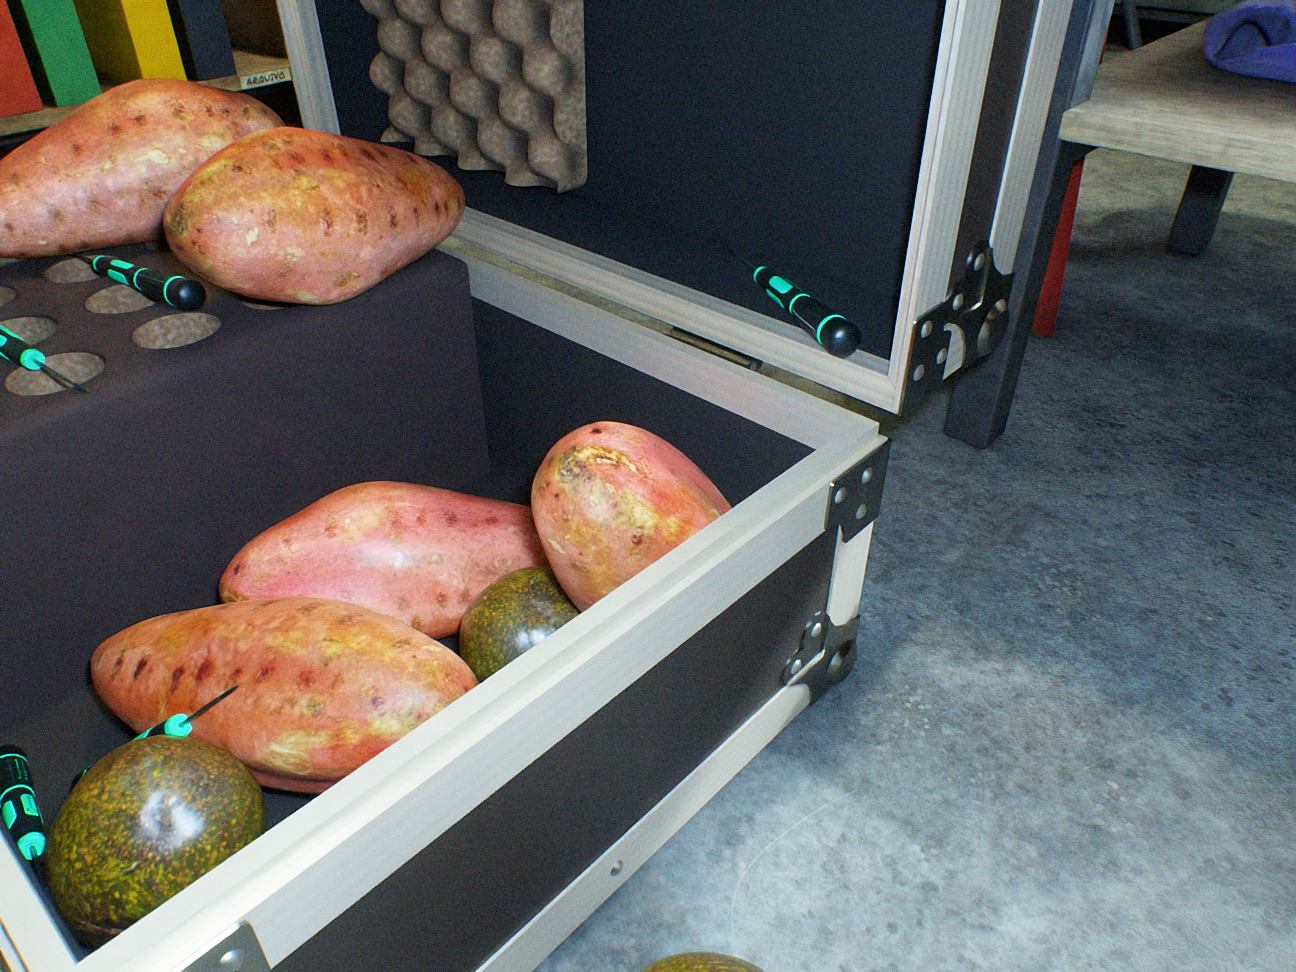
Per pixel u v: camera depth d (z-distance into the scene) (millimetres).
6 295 549
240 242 434
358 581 466
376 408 560
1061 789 459
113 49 1226
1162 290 942
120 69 1238
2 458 419
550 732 321
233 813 348
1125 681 516
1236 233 1070
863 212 495
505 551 495
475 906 333
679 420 512
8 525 432
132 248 583
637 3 536
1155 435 721
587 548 358
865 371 443
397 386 565
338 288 490
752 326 480
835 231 512
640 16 538
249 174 436
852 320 483
